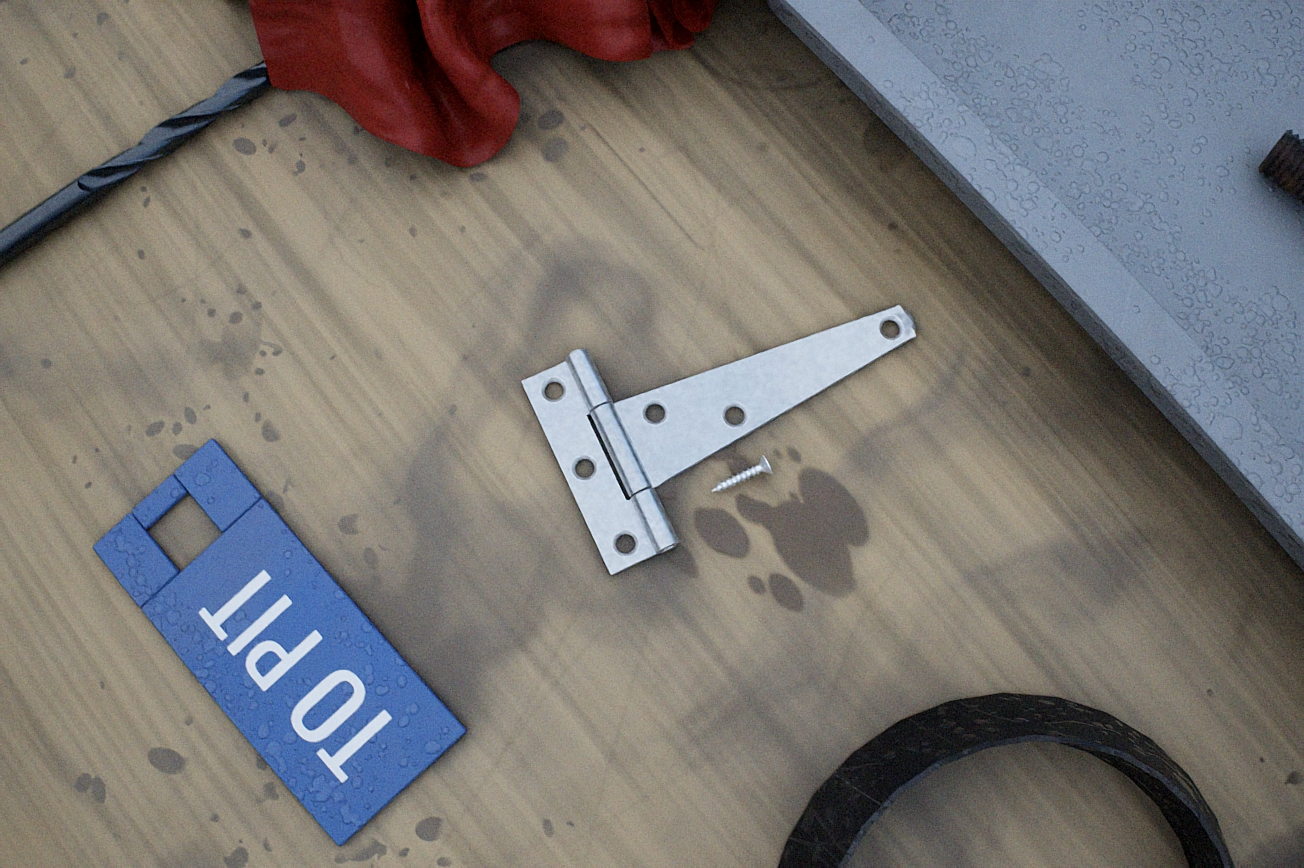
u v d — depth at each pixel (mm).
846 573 358
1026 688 351
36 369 368
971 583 358
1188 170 381
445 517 360
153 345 370
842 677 352
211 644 348
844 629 354
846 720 349
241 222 379
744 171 384
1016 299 376
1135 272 374
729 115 388
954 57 388
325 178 382
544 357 371
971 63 388
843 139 387
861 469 364
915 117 335
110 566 353
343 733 344
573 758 346
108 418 365
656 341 372
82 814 340
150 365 369
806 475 363
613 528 357
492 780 344
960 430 367
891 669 352
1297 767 346
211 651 348
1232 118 386
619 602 355
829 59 380
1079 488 364
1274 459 315
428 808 342
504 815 342
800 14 342
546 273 376
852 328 370
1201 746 348
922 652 353
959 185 369
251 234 378
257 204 380
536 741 347
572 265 377
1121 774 346
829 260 378
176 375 368
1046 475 365
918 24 391
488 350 371
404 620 354
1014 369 372
